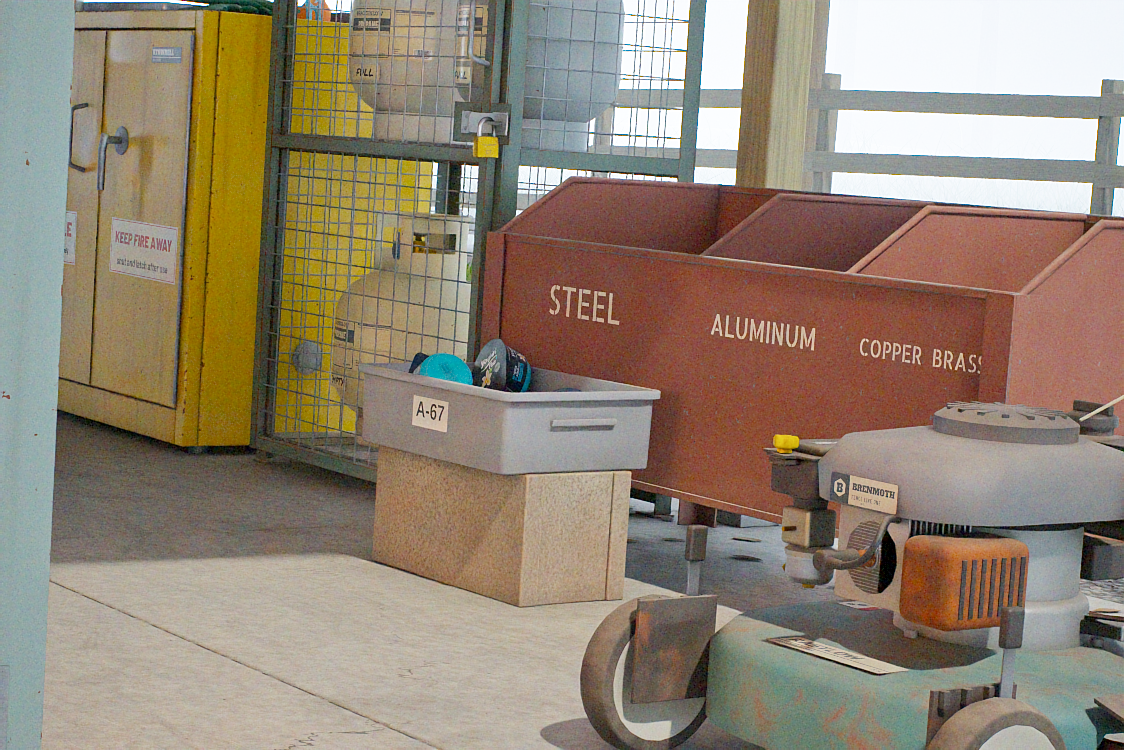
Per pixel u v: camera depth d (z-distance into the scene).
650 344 3.777
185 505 4.289
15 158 1.821
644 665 2.673
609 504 3.633
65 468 4.638
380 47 4.661
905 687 2.424
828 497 2.583
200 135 4.847
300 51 4.952
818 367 3.468
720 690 2.626
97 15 5.204
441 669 3.105
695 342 3.689
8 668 1.864
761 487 3.569
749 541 4.302
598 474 3.614
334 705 2.873
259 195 4.936
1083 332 3.250
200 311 4.892
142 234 5.028
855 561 2.467
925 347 3.296
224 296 4.916
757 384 3.575
